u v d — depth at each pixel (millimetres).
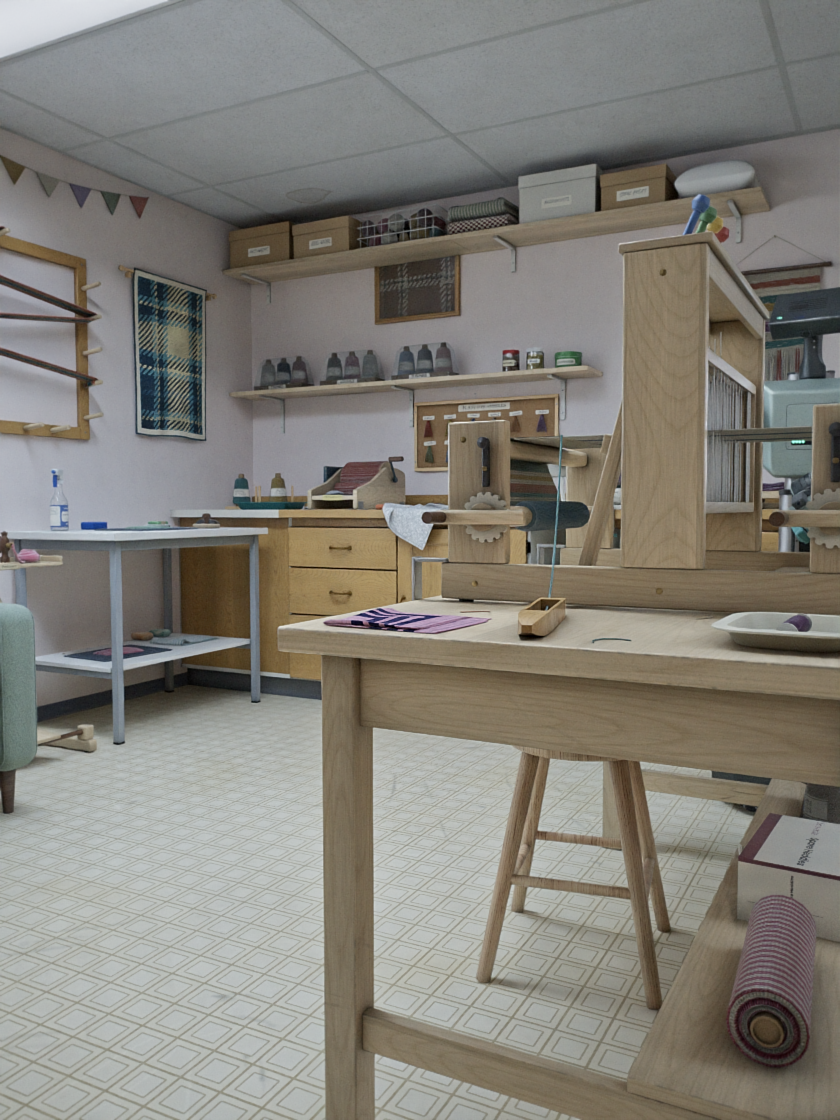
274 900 2038
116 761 3157
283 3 2665
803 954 1166
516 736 1080
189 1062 1444
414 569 1498
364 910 1202
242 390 4846
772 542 3164
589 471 1951
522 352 4197
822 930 1366
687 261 1276
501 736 1089
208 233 4584
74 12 2717
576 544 1973
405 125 3520
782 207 3657
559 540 3901
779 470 2558
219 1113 1322
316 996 1638
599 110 3391
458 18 2749
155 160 3865
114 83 3165
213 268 4622
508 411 4229
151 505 4279
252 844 2377
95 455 3976
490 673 1092
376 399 4566
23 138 3618
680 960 1764
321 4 2671
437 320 4389
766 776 951
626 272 1316
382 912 1976
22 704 2573
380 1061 1445
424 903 2021
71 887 2110
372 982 1224
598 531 1384
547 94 3258
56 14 2728
